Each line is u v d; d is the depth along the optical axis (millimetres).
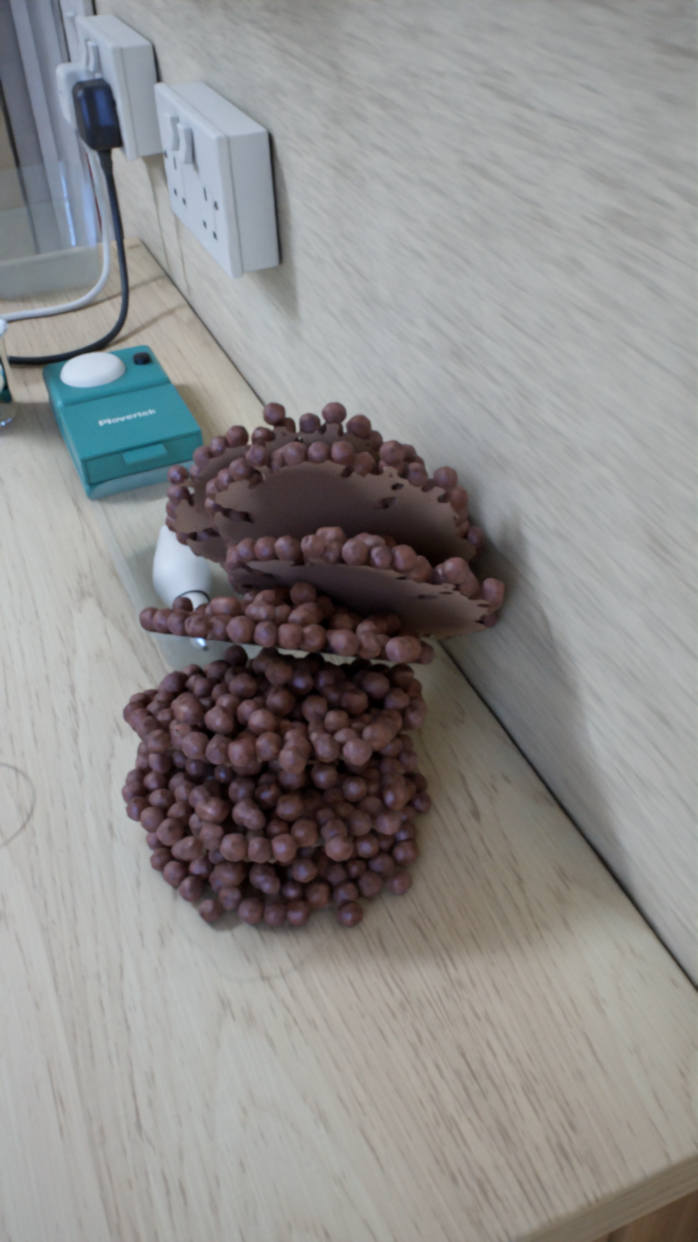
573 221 363
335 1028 420
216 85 710
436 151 442
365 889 461
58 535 694
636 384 355
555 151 361
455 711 552
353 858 476
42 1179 380
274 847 428
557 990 428
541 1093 396
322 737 424
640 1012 419
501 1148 381
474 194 422
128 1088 405
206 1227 365
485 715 549
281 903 457
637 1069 401
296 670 463
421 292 495
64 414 748
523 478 450
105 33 870
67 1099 403
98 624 621
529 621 484
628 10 307
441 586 451
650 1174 372
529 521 456
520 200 391
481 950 444
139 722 448
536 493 443
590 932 448
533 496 446
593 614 426
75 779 528
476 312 449
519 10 358
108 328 938
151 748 433
